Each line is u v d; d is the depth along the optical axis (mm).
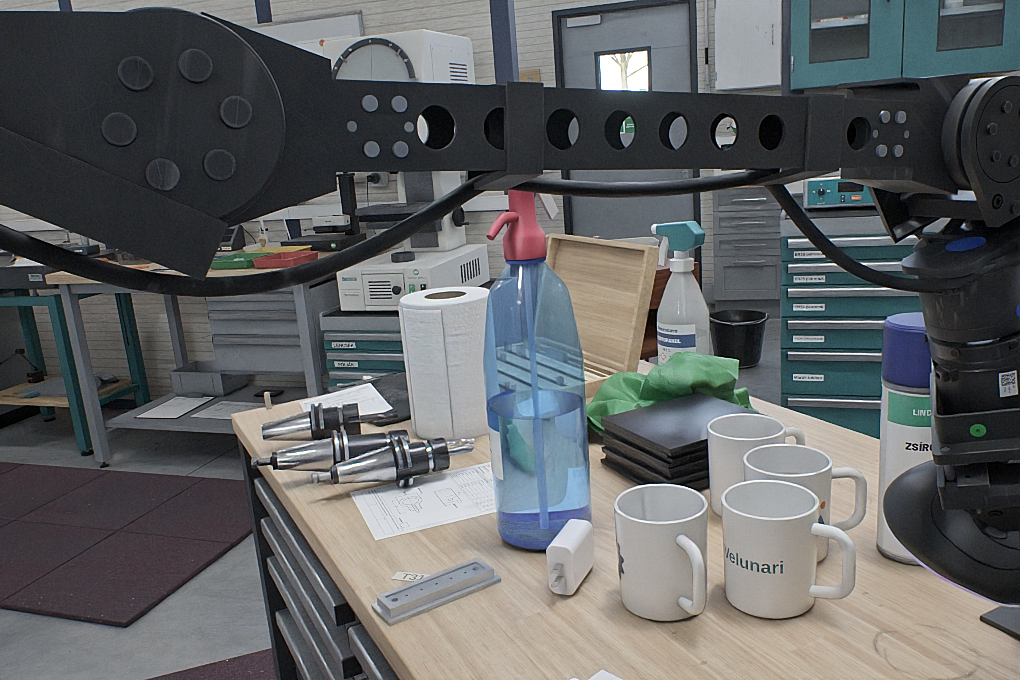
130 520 3218
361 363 3224
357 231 3757
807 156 400
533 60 6171
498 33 3511
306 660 1308
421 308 1194
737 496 788
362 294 3175
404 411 1358
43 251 267
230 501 3321
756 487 792
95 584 2753
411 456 1069
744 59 5409
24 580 2817
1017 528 512
